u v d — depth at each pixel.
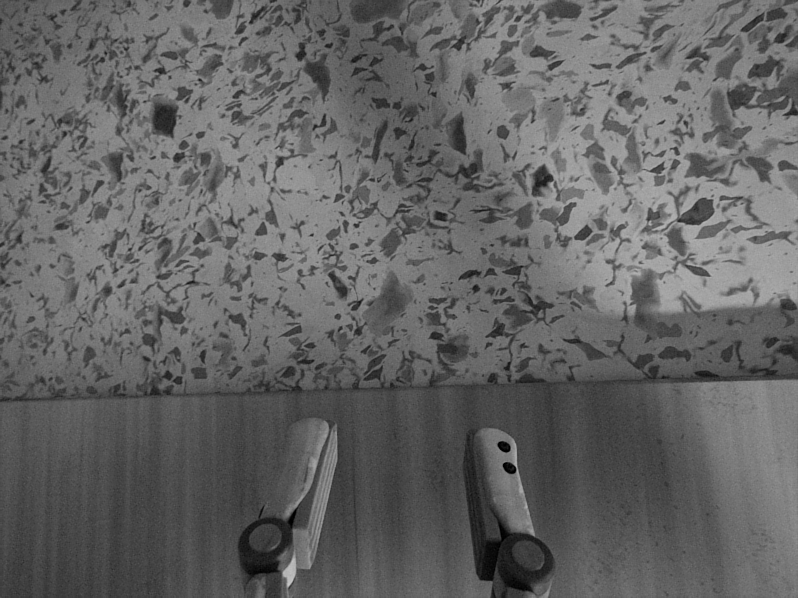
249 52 0.340
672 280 0.235
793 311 0.218
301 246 0.308
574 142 0.258
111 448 0.327
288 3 0.334
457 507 0.246
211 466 0.299
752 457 0.207
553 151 0.262
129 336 0.349
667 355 0.233
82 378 0.360
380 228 0.291
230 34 0.348
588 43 0.262
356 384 0.285
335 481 0.270
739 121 0.233
